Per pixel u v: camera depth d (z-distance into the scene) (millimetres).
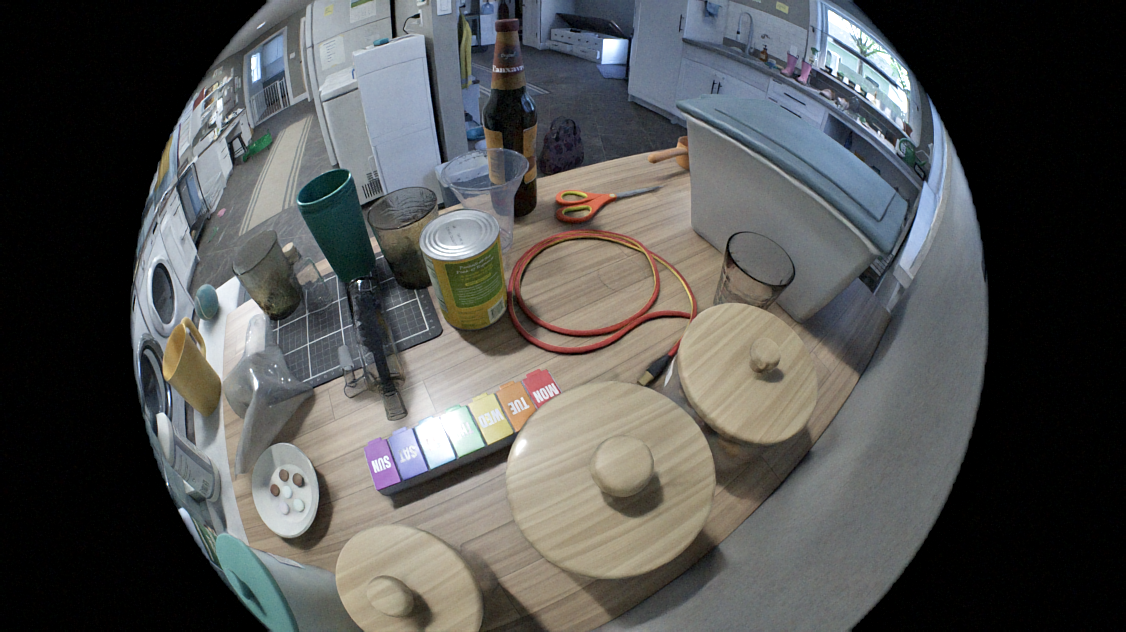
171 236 1215
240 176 2754
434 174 1831
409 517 257
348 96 1469
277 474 254
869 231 231
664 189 567
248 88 3556
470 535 253
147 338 596
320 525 237
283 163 2703
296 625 84
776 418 231
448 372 349
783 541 146
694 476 152
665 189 567
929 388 106
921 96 680
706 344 272
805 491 197
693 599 159
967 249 93
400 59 1251
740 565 163
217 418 314
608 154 2483
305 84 4119
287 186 2354
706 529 256
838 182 263
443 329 381
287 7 1874
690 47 2317
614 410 174
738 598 117
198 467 209
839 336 386
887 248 218
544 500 146
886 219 244
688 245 478
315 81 1793
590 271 440
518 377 348
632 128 2844
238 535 217
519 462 157
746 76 2056
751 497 270
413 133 1587
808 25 1534
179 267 1395
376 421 311
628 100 3352
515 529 259
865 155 1846
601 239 478
